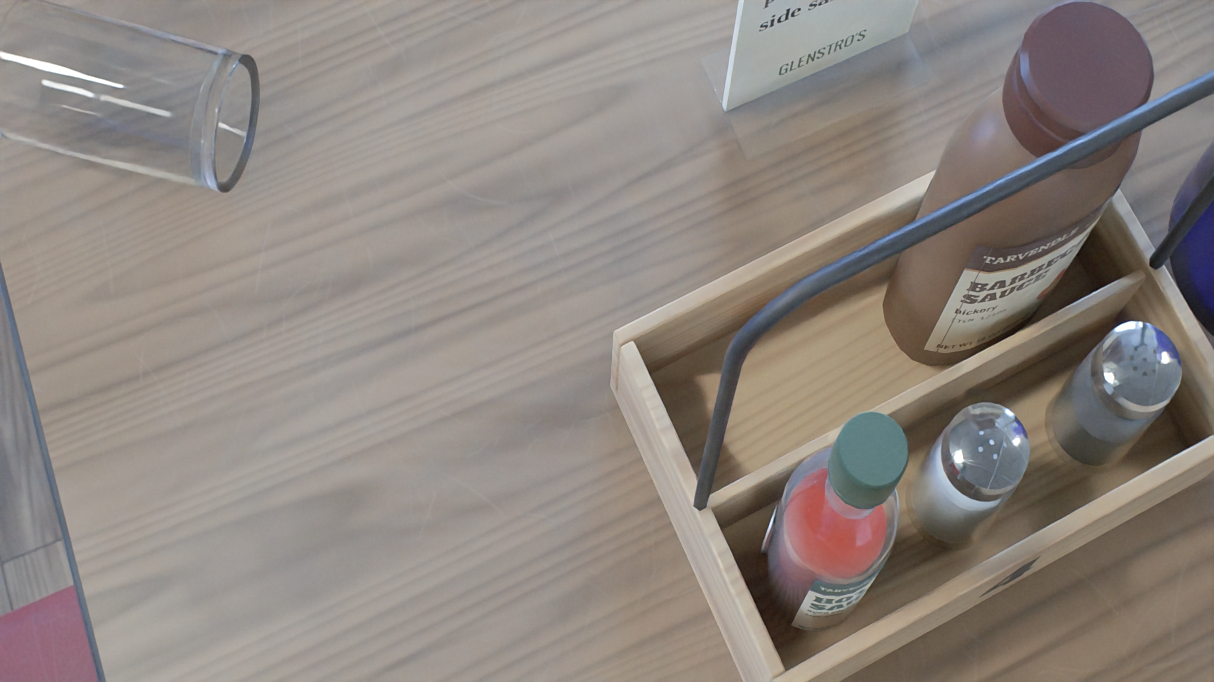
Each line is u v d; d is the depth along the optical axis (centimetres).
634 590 71.3
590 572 71.6
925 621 66.9
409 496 72.5
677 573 71.6
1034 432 73.4
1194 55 81.1
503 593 71.1
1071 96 56.4
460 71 79.7
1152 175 78.8
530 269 76.3
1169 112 51.9
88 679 98.7
